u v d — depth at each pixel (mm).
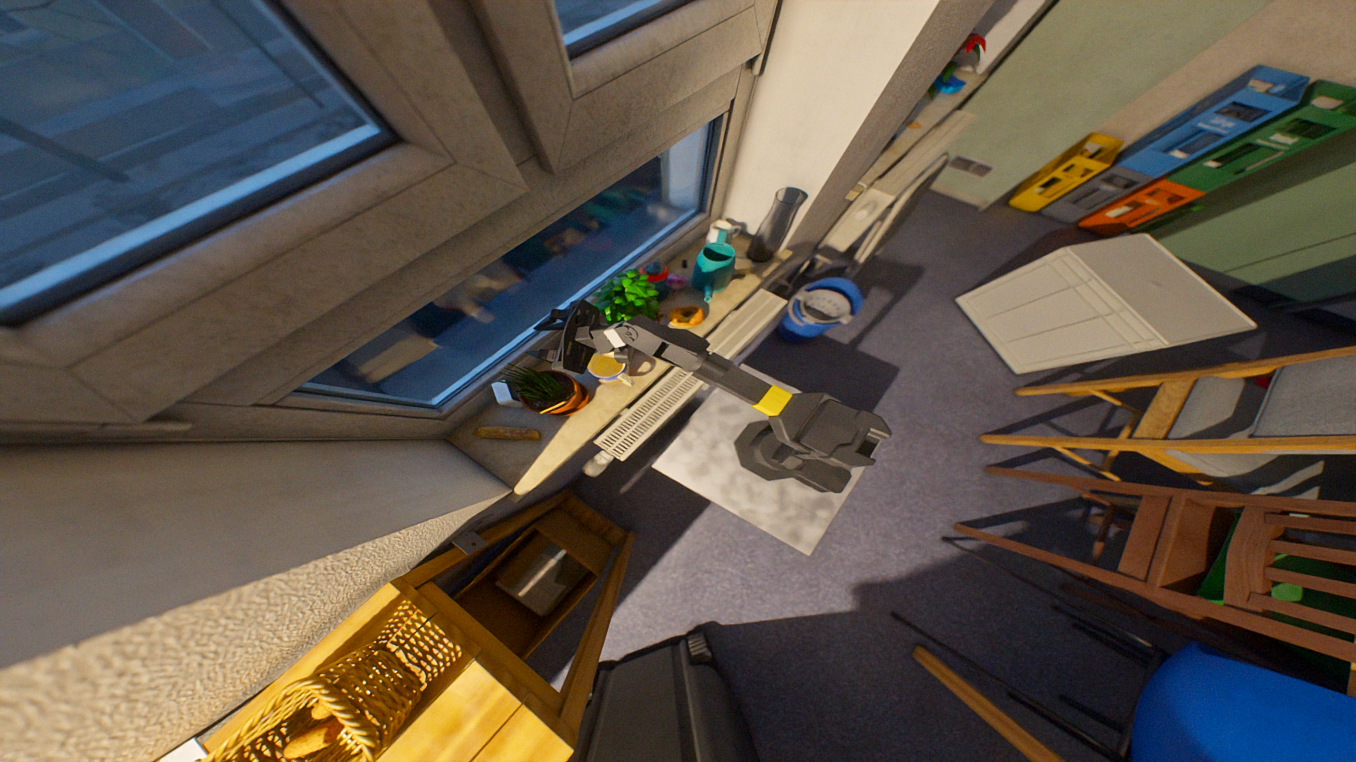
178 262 199
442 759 335
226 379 273
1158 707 569
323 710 326
